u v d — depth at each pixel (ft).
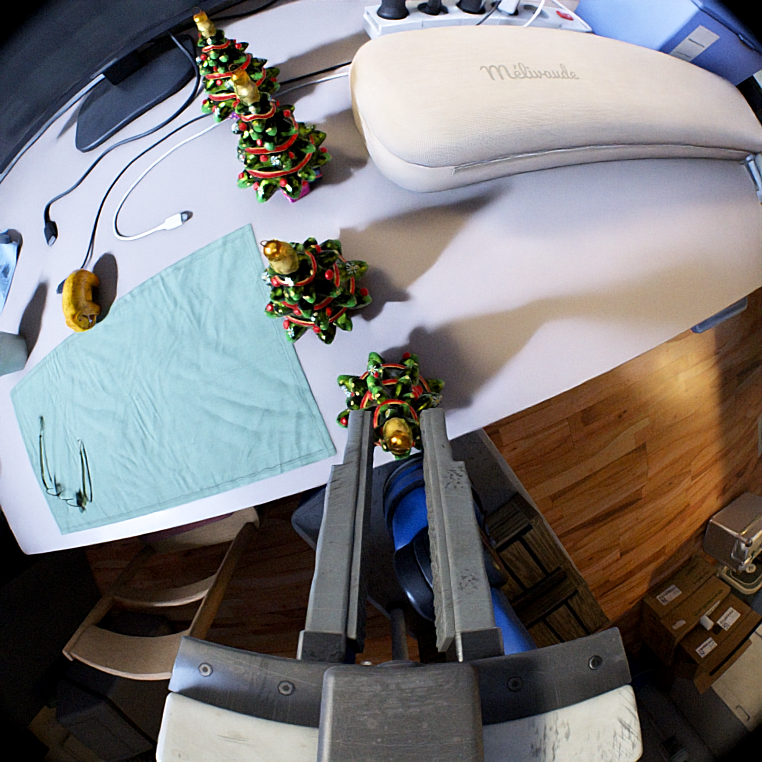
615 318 1.005
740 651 1.828
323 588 0.319
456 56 0.600
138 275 0.979
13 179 0.888
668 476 3.616
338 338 1.008
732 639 1.910
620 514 3.652
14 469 1.053
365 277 0.991
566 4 0.822
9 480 1.061
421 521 1.839
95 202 0.941
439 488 0.434
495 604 1.228
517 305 1.001
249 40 0.874
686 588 3.356
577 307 1.002
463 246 0.983
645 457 3.578
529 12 0.769
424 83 0.612
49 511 1.073
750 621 1.865
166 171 0.940
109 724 1.564
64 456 1.040
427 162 0.737
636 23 0.570
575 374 1.023
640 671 3.308
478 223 0.976
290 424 1.029
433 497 0.422
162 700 2.622
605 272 0.990
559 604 2.159
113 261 0.971
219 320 0.996
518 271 0.991
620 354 1.017
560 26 0.766
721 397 3.518
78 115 0.831
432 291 0.996
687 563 3.810
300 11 0.856
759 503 3.118
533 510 2.306
